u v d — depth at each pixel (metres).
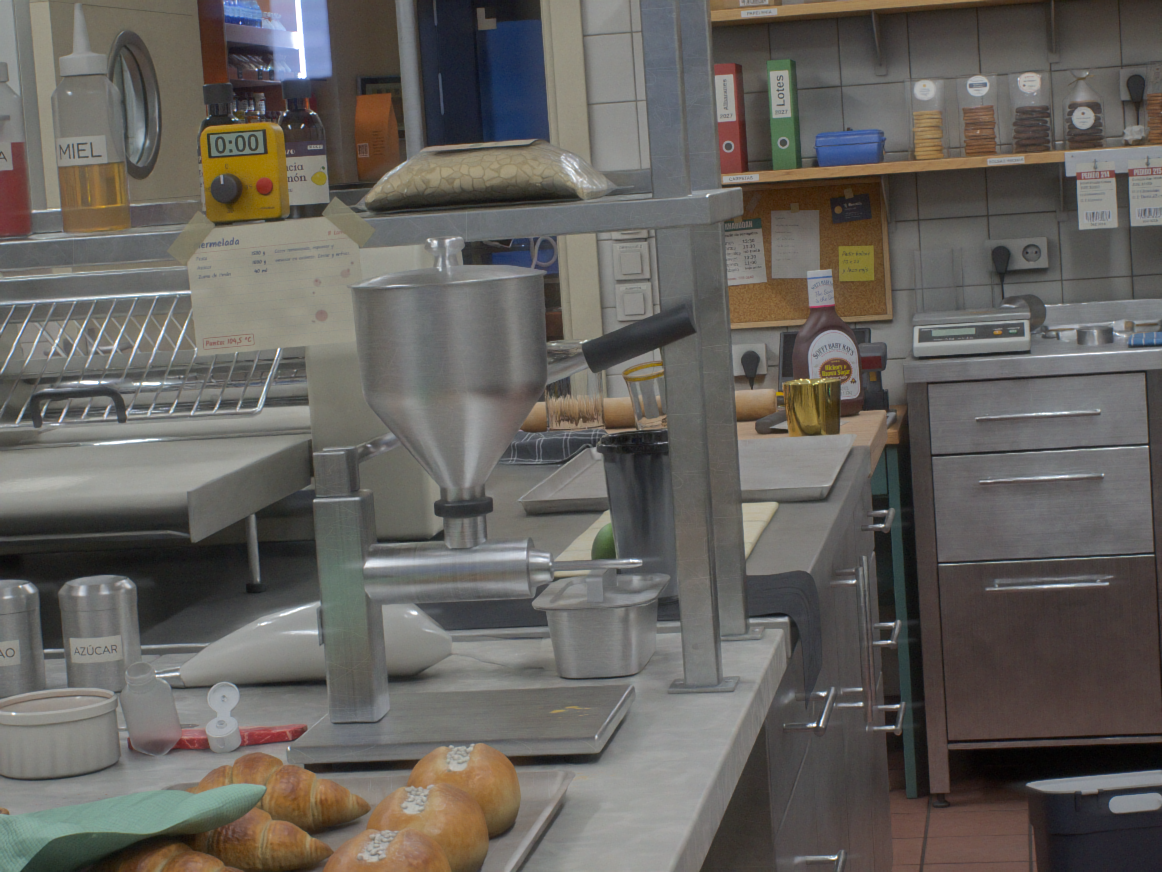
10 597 2.521
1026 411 5.532
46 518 2.900
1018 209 6.095
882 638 6.239
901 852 5.327
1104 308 6.072
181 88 6.222
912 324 6.155
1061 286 6.100
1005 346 5.559
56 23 5.539
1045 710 5.589
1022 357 5.503
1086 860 4.192
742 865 2.620
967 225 6.114
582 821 1.910
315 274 2.348
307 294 2.351
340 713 2.189
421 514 3.308
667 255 2.306
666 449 2.753
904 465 5.952
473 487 2.163
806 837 3.073
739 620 2.573
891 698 6.245
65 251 2.379
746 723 2.245
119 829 1.784
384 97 10.190
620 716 2.187
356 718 2.188
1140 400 5.496
